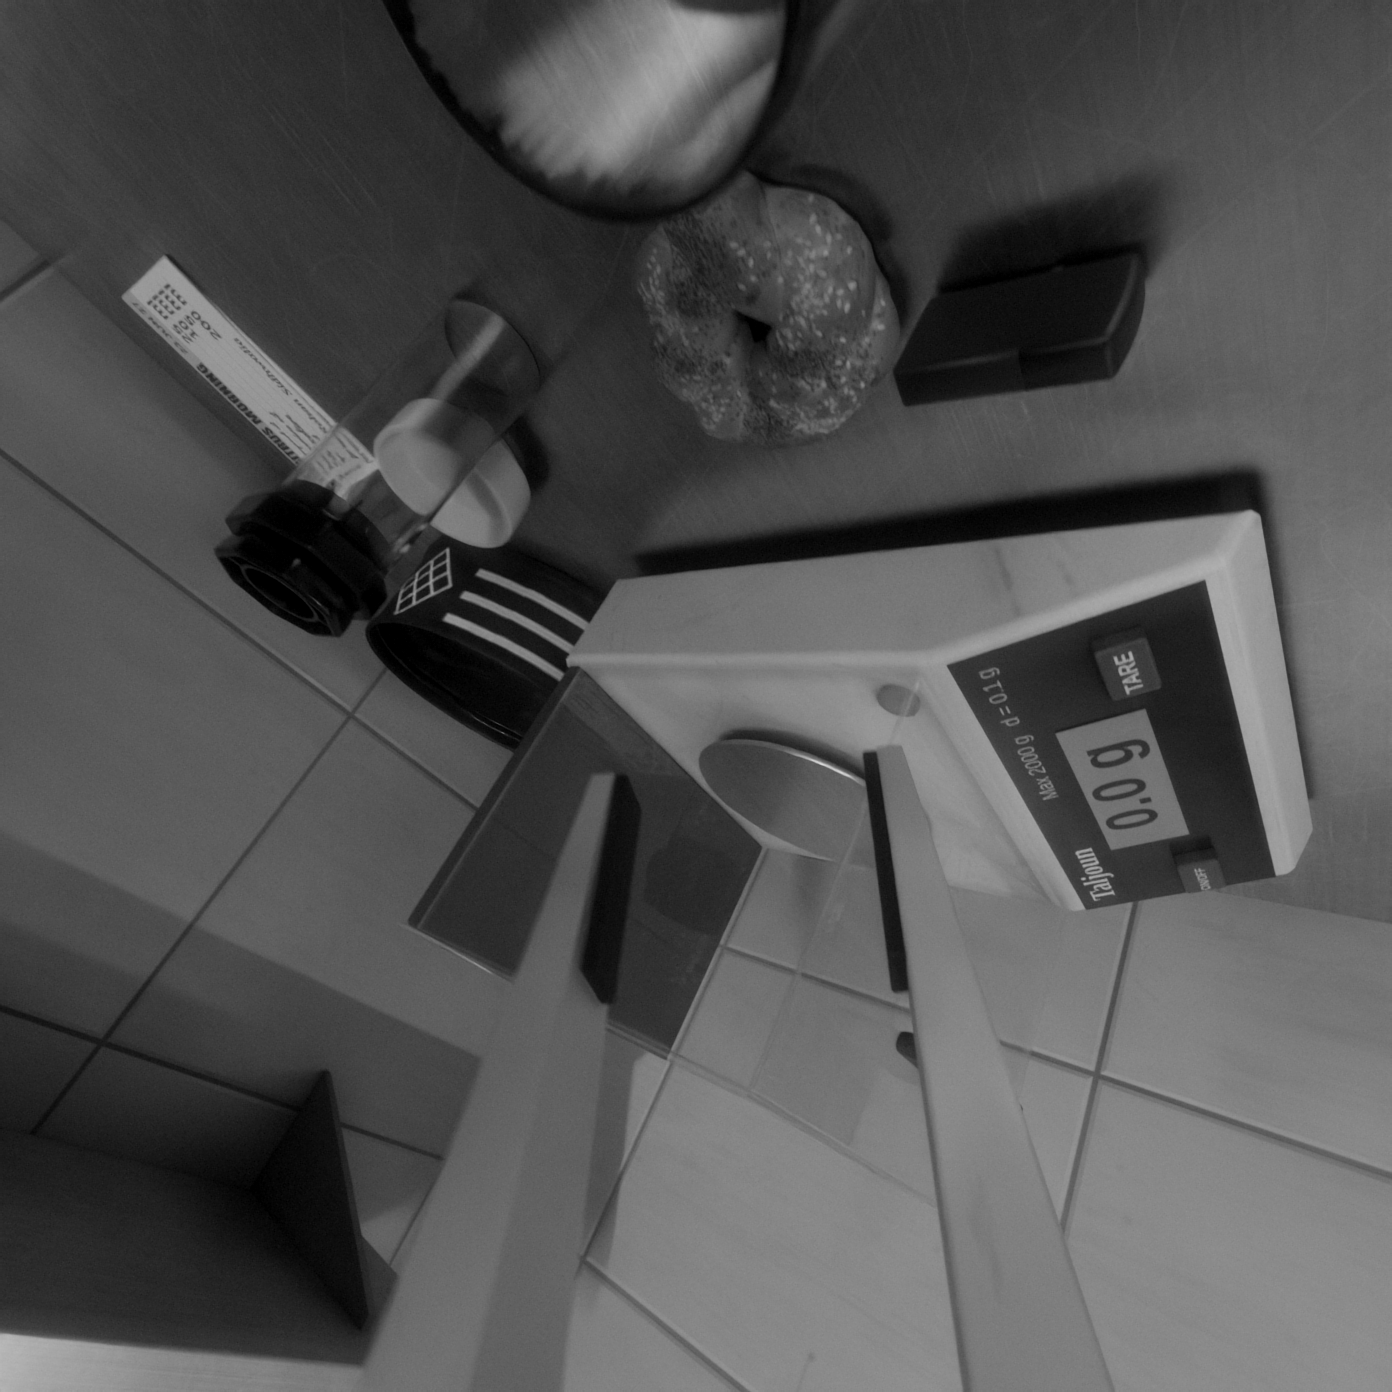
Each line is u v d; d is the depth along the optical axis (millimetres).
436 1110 663
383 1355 67
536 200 272
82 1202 418
